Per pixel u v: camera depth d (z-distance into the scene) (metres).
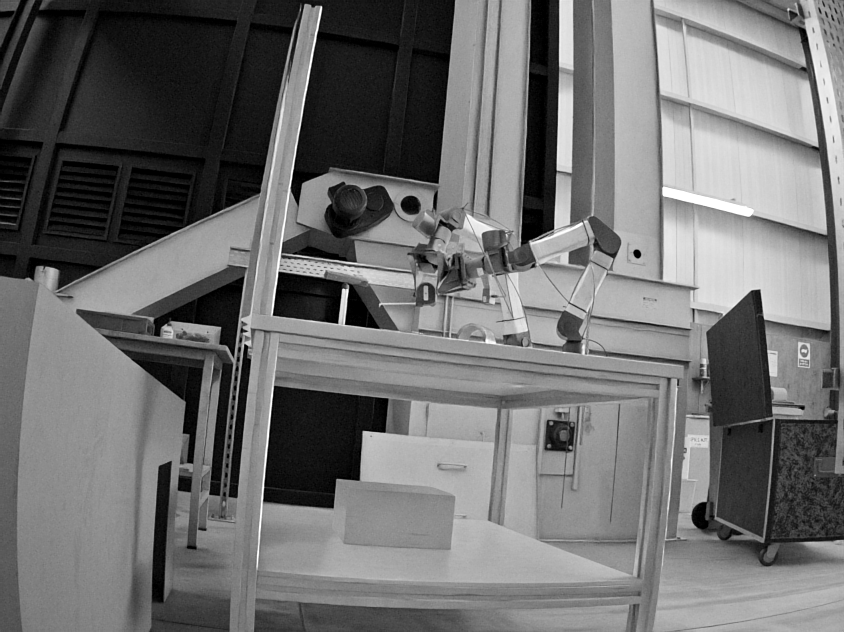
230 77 4.677
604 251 1.883
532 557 1.735
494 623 1.864
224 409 4.403
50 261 4.249
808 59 8.453
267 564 1.336
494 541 1.991
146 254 3.619
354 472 4.465
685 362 4.051
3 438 0.568
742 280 7.747
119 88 4.545
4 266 4.172
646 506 1.525
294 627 1.633
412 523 1.765
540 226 5.076
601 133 4.414
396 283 3.672
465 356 1.441
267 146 4.735
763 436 3.061
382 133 4.944
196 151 4.549
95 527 0.894
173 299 3.727
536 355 1.469
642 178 4.243
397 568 1.457
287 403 4.504
